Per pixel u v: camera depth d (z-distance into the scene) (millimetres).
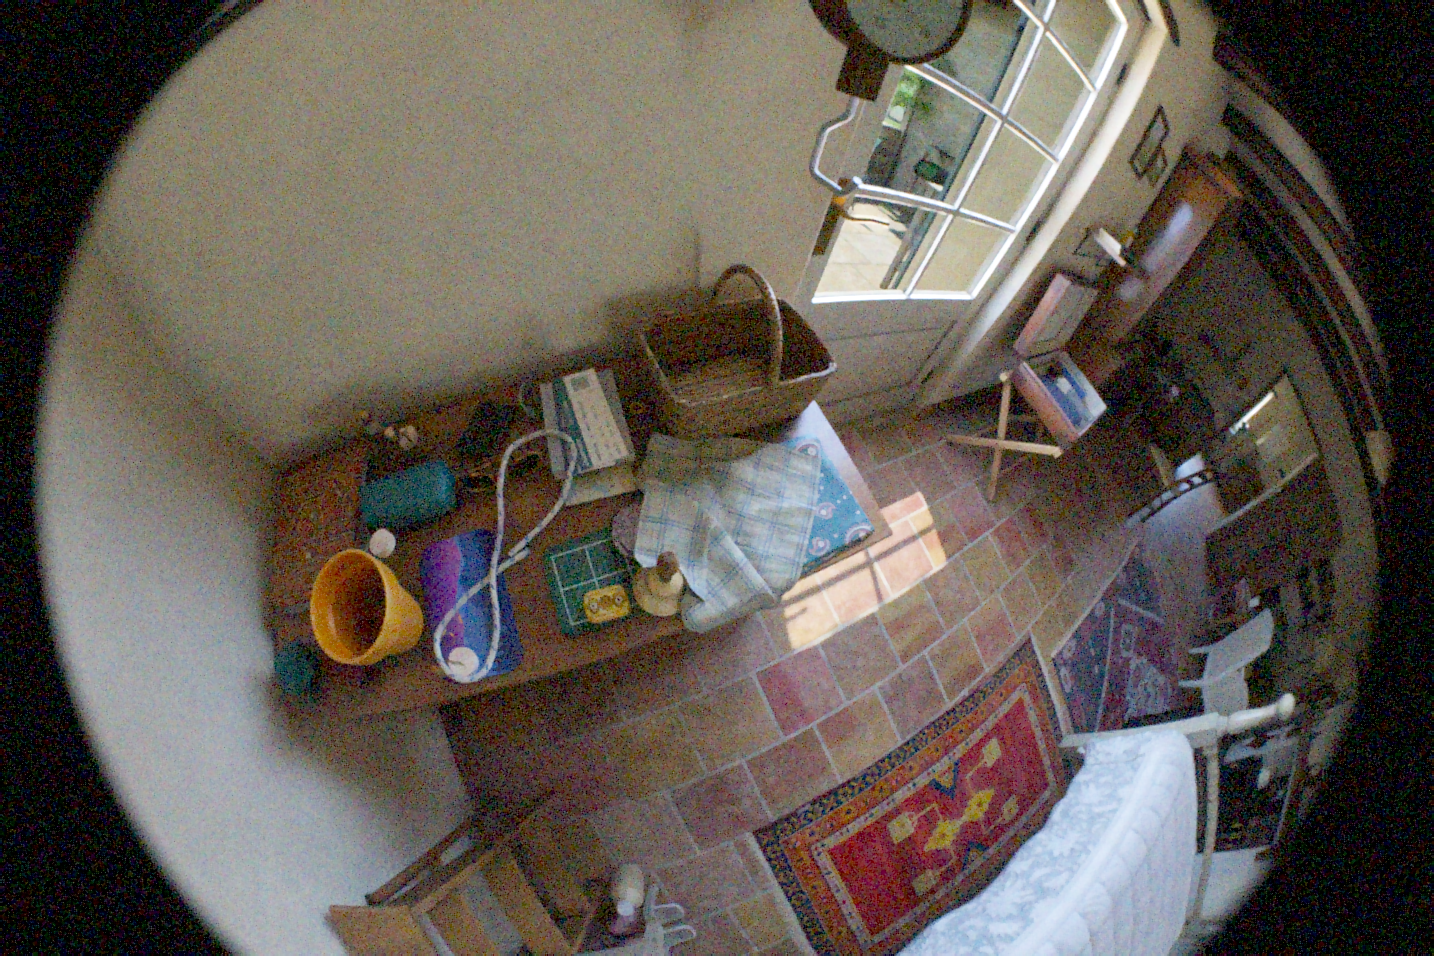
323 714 315
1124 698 1182
